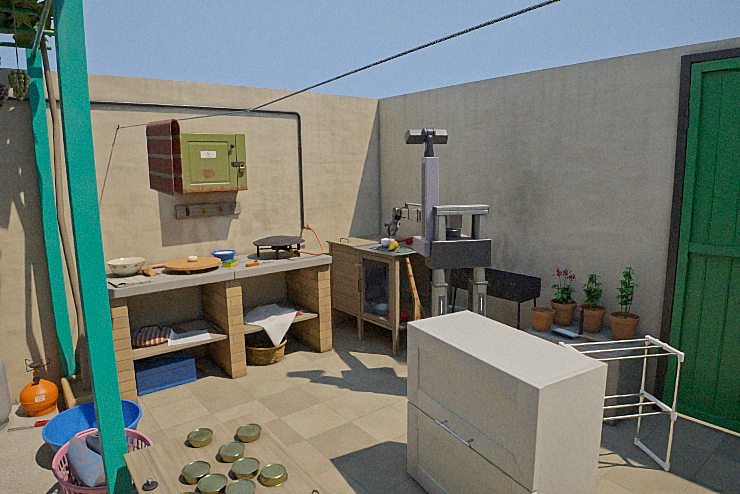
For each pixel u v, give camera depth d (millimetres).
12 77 1775
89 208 1522
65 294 2942
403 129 4261
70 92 1448
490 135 3535
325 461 2355
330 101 4149
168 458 1626
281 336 3515
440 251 2821
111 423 1637
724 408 2490
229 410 2872
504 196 3500
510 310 3570
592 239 3007
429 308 2975
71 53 1436
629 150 2763
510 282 3073
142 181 3267
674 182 2549
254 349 3490
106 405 1621
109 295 2719
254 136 3748
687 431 2516
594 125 2911
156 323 3438
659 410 2736
